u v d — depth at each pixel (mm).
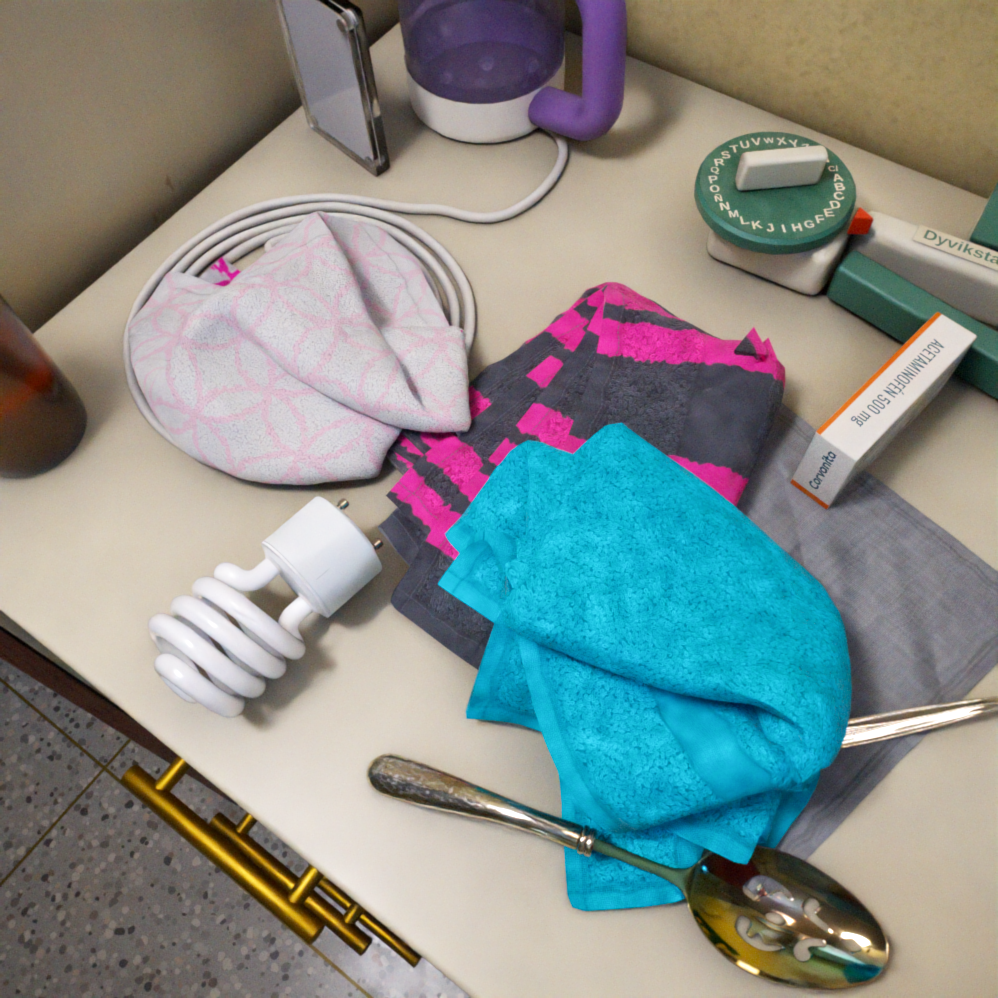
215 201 559
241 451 436
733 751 325
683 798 327
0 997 1121
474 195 553
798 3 524
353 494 455
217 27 530
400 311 491
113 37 479
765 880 362
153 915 1159
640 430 428
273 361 453
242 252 532
